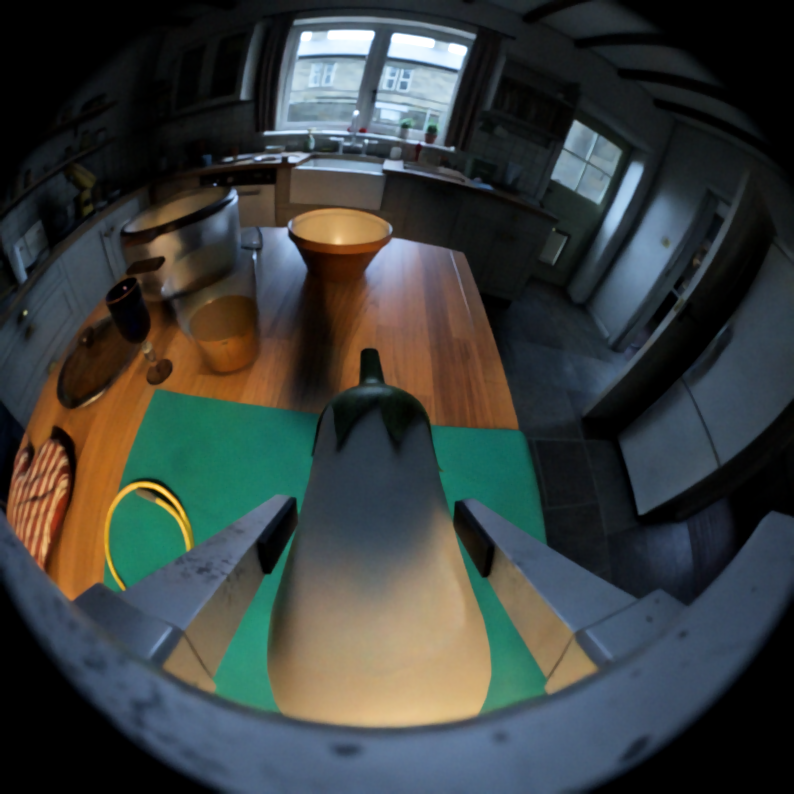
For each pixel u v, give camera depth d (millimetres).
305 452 318
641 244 1866
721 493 956
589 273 2497
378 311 496
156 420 288
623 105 957
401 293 542
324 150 1602
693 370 1001
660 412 1251
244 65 751
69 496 171
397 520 80
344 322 462
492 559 61
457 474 339
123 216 999
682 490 976
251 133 1427
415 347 458
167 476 254
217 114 1182
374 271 576
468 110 1353
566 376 1951
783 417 435
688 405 1038
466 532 78
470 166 1603
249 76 883
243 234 609
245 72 814
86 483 199
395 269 596
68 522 152
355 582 63
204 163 1207
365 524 77
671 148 1042
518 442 381
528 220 1623
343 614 56
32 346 494
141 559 184
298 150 1640
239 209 1498
